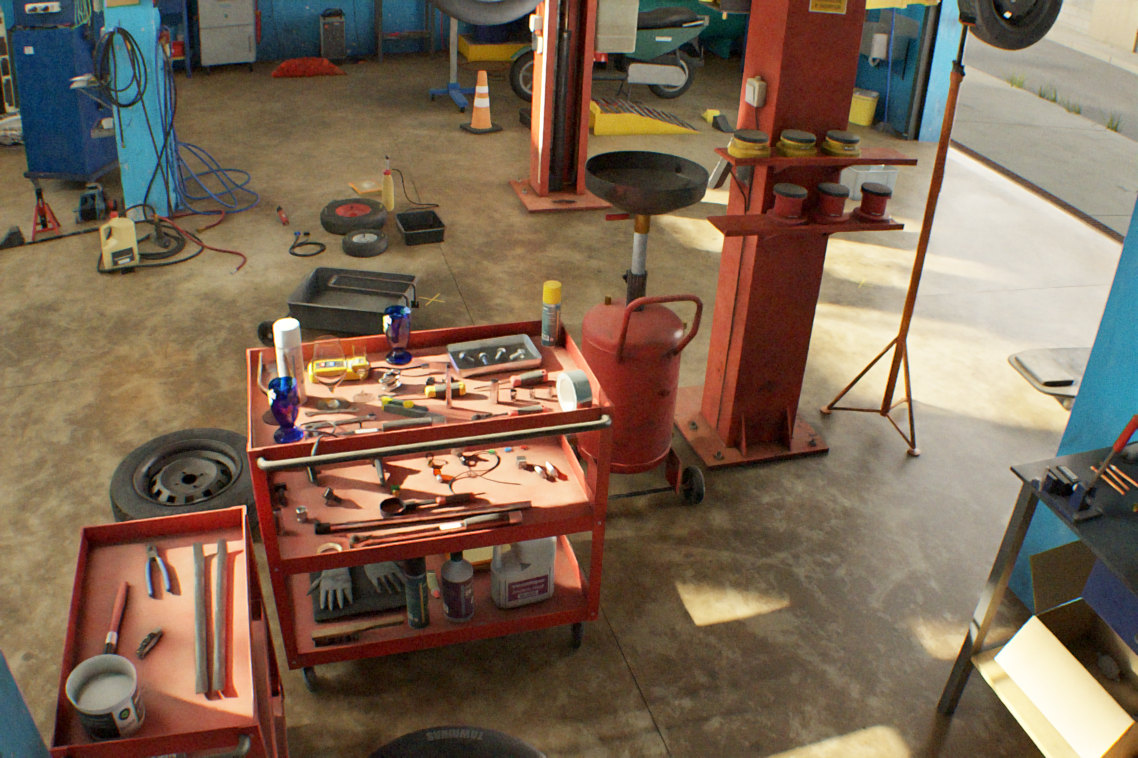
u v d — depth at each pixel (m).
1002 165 7.860
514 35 10.020
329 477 2.725
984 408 4.257
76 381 3.891
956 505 3.609
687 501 3.519
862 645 2.946
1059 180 7.703
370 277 4.525
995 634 3.012
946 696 2.681
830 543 3.368
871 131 8.294
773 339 3.592
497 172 6.477
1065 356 4.570
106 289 4.661
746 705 2.714
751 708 2.705
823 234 3.406
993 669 2.523
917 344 4.746
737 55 10.742
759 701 2.729
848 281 5.340
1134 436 2.595
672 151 7.176
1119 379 2.629
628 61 8.166
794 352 3.658
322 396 2.458
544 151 5.889
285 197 5.881
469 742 2.322
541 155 5.899
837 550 3.337
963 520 3.530
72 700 1.542
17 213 5.546
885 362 4.552
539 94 5.786
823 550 3.333
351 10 9.375
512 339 2.753
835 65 3.066
